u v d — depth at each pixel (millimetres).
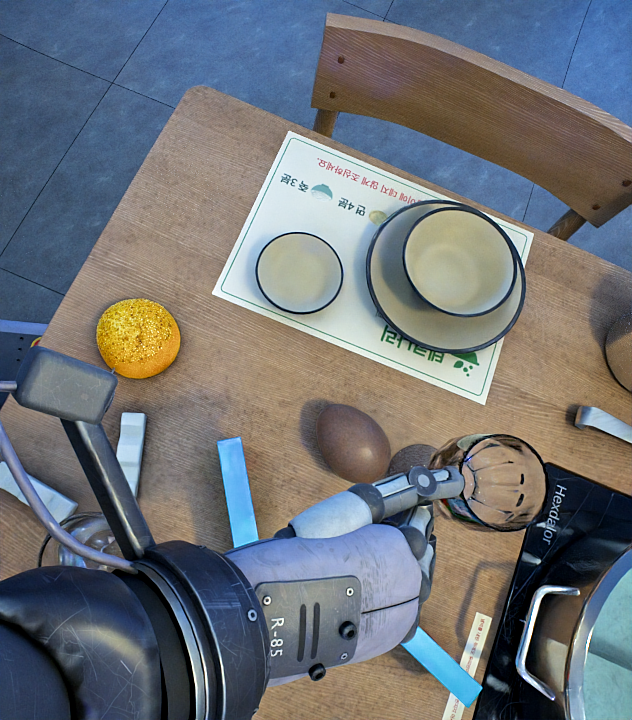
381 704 434
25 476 142
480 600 466
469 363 520
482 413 509
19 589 123
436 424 501
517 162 636
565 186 631
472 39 1575
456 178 1439
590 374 535
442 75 559
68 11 1411
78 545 147
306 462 476
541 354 533
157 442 463
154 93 1382
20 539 429
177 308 495
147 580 154
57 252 1241
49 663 119
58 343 473
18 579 128
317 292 509
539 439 511
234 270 512
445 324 518
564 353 537
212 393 480
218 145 544
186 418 471
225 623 142
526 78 536
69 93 1350
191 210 522
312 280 512
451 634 455
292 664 172
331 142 563
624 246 1459
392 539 197
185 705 133
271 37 1477
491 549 478
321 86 602
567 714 367
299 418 485
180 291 500
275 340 500
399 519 246
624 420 528
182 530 448
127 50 1405
